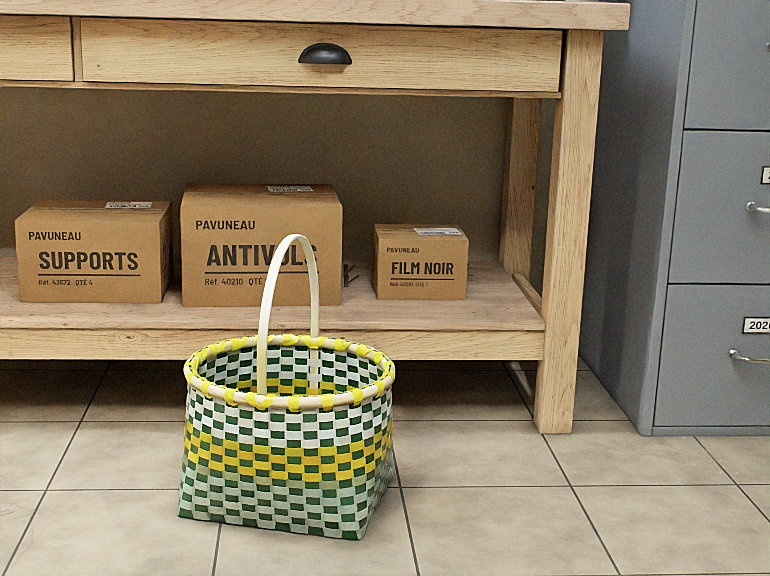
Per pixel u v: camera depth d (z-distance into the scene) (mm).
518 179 2670
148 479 2046
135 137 2677
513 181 2671
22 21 2017
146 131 2675
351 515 1829
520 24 2033
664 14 2191
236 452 1816
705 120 2141
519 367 2727
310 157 2724
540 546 1839
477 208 2792
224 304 2308
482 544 1840
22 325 2178
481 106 2722
